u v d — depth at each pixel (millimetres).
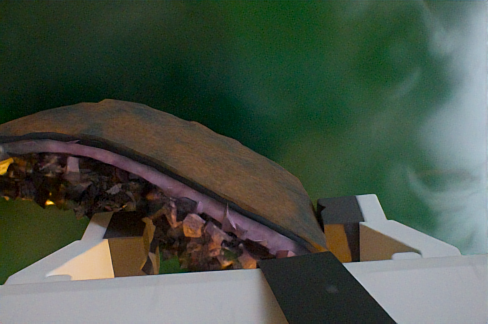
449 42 204
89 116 162
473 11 202
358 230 152
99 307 110
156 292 113
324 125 203
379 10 196
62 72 182
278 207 148
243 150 175
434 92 207
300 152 204
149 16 182
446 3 200
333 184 209
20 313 110
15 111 182
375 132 207
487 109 213
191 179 145
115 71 185
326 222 152
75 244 150
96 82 185
